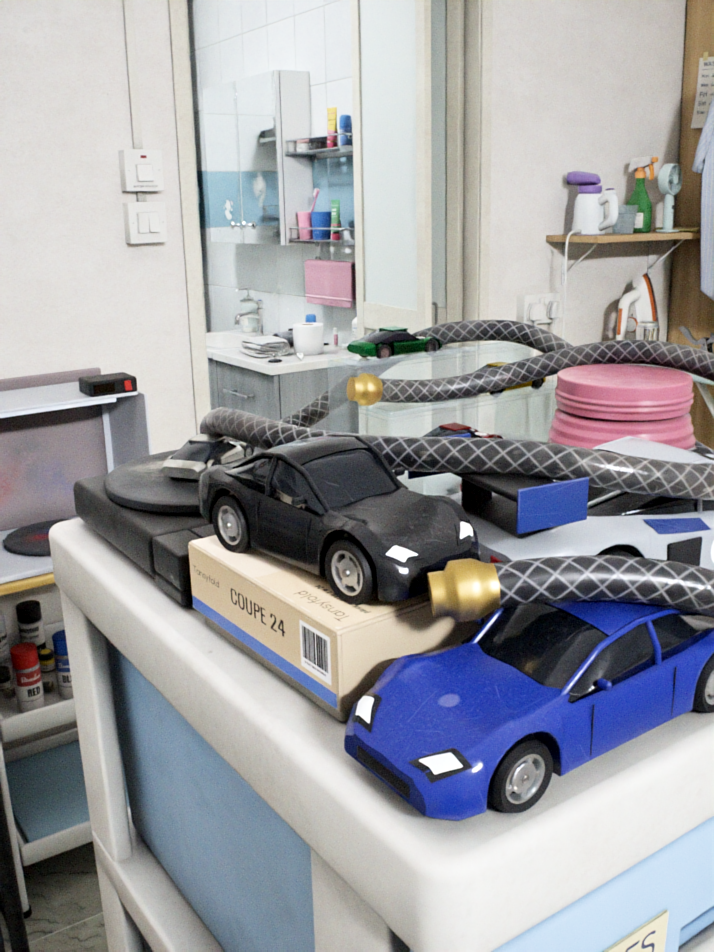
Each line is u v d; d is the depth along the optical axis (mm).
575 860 308
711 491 424
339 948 348
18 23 1791
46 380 1861
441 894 280
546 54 2564
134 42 1916
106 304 2022
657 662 329
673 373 605
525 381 668
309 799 337
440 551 358
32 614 1973
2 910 1614
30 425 1863
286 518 384
